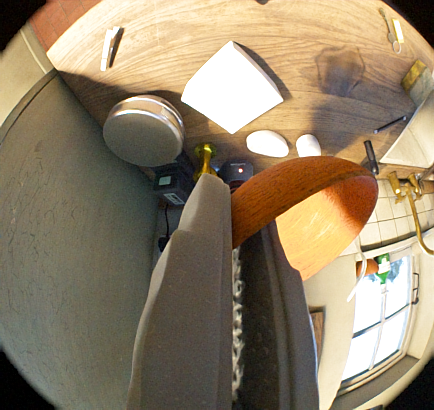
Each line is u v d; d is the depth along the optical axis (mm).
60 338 107
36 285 109
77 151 222
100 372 140
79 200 232
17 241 93
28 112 94
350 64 133
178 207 518
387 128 217
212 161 407
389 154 326
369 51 92
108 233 306
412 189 326
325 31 99
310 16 86
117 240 333
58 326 117
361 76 142
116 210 340
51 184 168
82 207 239
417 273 323
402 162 316
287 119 271
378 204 400
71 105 183
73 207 217
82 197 240
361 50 99
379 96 159
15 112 67
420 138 284
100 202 289
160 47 147
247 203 53
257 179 61
